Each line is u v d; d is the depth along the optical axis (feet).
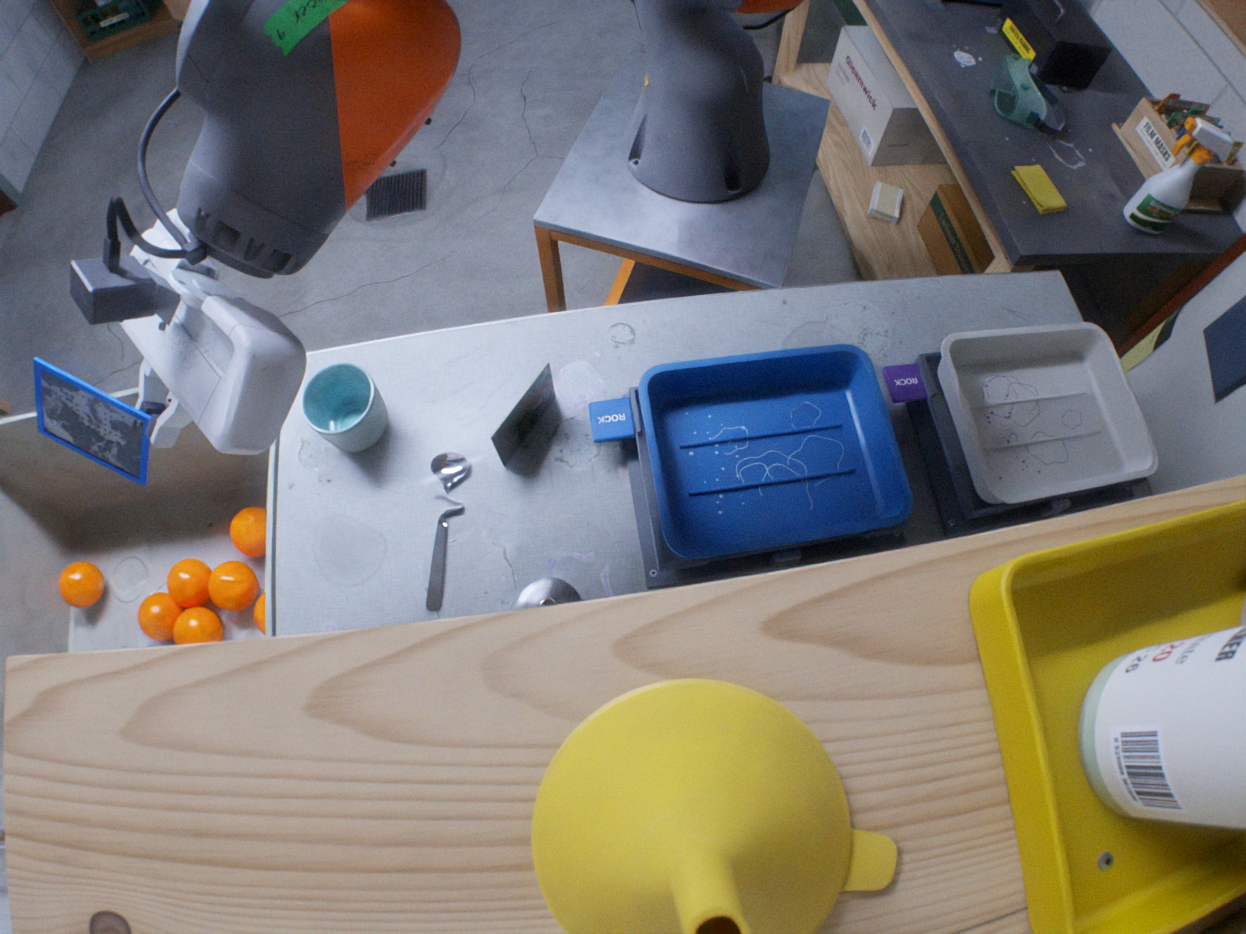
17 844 0.679
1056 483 2.232
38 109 7.175
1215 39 2.889
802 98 3.534
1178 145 2.552
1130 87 3.542
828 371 2.356
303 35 0.970
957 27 3.645
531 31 7.691
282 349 1.201
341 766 0.748
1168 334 2.522
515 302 6.136
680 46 2.561
